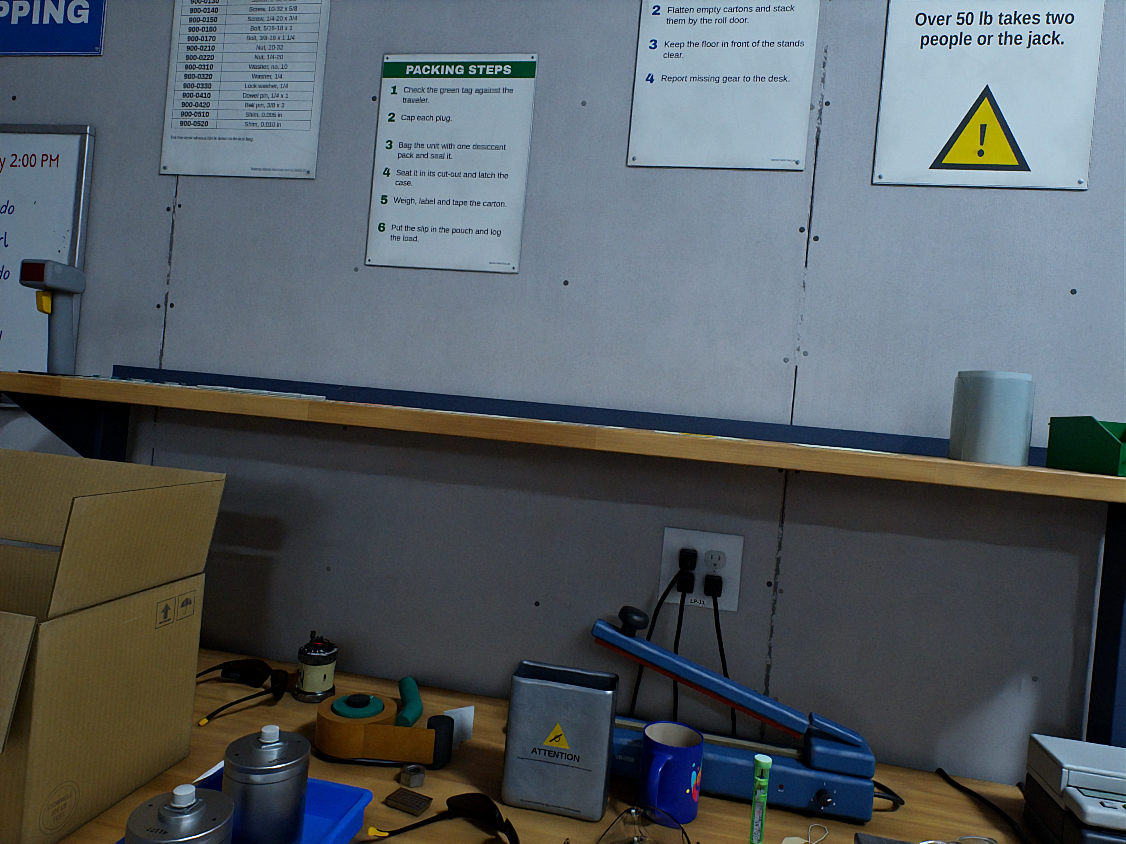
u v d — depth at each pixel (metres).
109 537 0.808
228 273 1.432
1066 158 1.149
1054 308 1.153
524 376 1.316
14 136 1.514
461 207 1.340
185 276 1.450
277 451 1.407
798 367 1.226
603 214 1.292
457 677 1.333
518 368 1.318
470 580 1.331
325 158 1.396
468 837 0.870
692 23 1.263
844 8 1.219
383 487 1.365
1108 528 1.100
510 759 0.943
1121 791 0.921
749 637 1.236
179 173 1.452
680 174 1.267
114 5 1.490
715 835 0.922
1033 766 1.009
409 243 1.358
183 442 1.447
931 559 1.183
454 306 1.343
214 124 1.438
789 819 0.976
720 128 1.251
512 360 1.320
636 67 1.281
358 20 1.386
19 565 1.047
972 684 1.169
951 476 0.883
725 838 0.917
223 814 0.687
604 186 1.292
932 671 1.180
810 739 1.016
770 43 1.237
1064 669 1.144
